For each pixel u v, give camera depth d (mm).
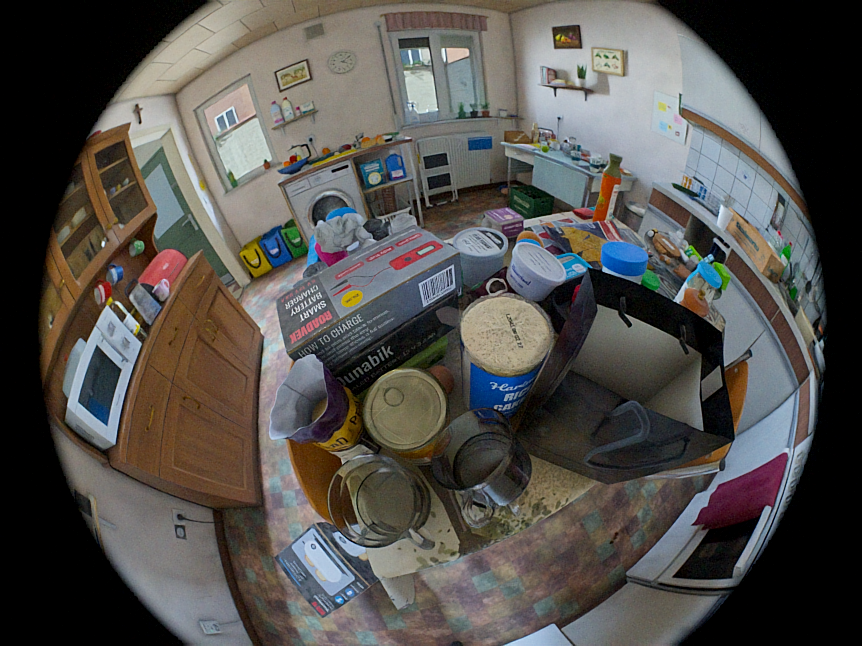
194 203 1327
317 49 975
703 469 186
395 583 253
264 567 638
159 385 525
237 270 2062
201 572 360
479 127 2145
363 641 421
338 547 471
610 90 907
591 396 134
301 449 335
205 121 983
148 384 463
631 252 321
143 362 455
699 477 582
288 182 1450
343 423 236
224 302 1177
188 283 842
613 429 143
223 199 1668
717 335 123
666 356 186
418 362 379
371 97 1588
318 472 333
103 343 258
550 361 290
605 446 134
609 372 259
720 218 484
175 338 690
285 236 2117
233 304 1279
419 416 249
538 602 507
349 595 359
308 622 457
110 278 362
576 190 1343
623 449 155
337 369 293
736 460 370
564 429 189
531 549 686
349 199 1782
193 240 1757
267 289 2063
